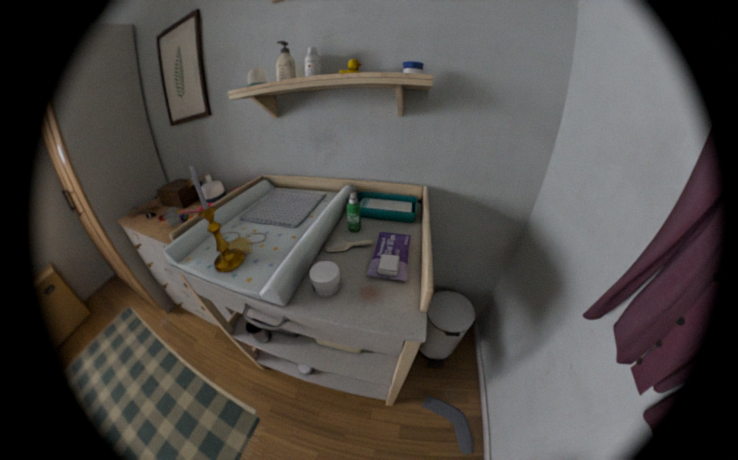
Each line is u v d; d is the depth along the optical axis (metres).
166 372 0.772
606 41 0.284
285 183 0.909
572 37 0.403
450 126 0.694
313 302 0.421
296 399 0.847
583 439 0.236
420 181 0.831
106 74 0.489
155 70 0.689
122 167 0.759
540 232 0.713
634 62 0.222
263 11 0.538
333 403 0.852
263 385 0.881
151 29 0.547
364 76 0.516
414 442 0.688
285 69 0.584
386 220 0.719
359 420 0.784
